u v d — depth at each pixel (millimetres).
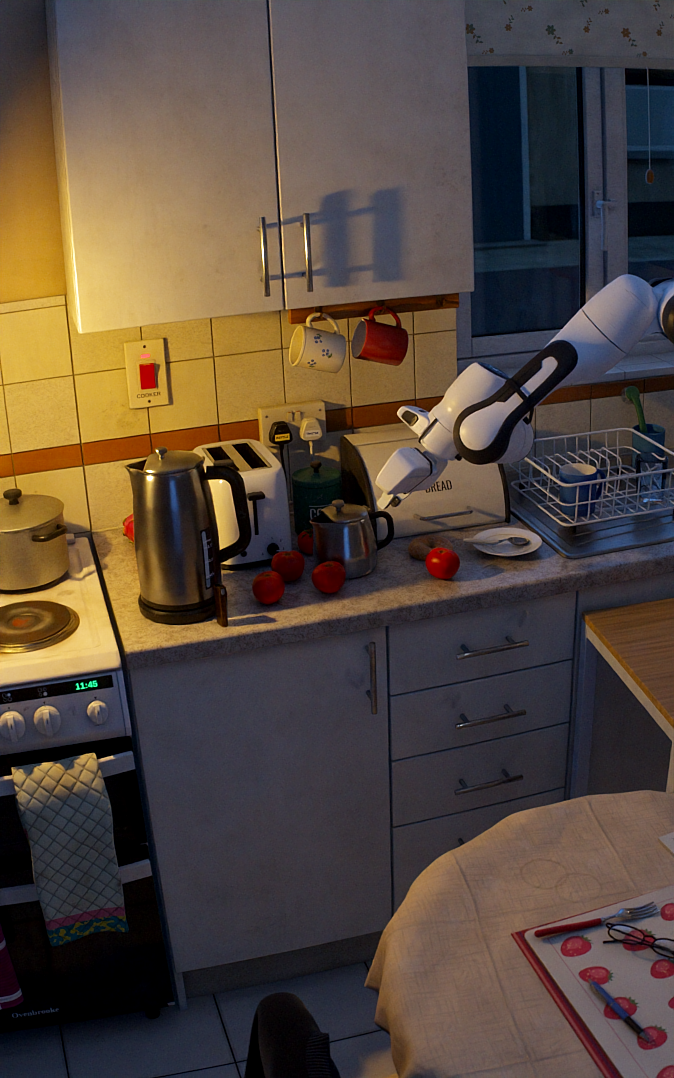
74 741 2076
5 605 2251
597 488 2721
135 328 2487
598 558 2347
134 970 2303
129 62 2018
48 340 2444
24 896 2104
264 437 2617
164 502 2098
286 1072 1333
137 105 2051
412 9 2118
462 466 2528
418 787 2386
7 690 2018
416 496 2490
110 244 2127
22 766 2025
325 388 2649
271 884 2374
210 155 2119
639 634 2218
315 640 2203
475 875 1683
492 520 2534
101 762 2060
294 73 2105
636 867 1676
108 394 2520
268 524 2365
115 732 2088
